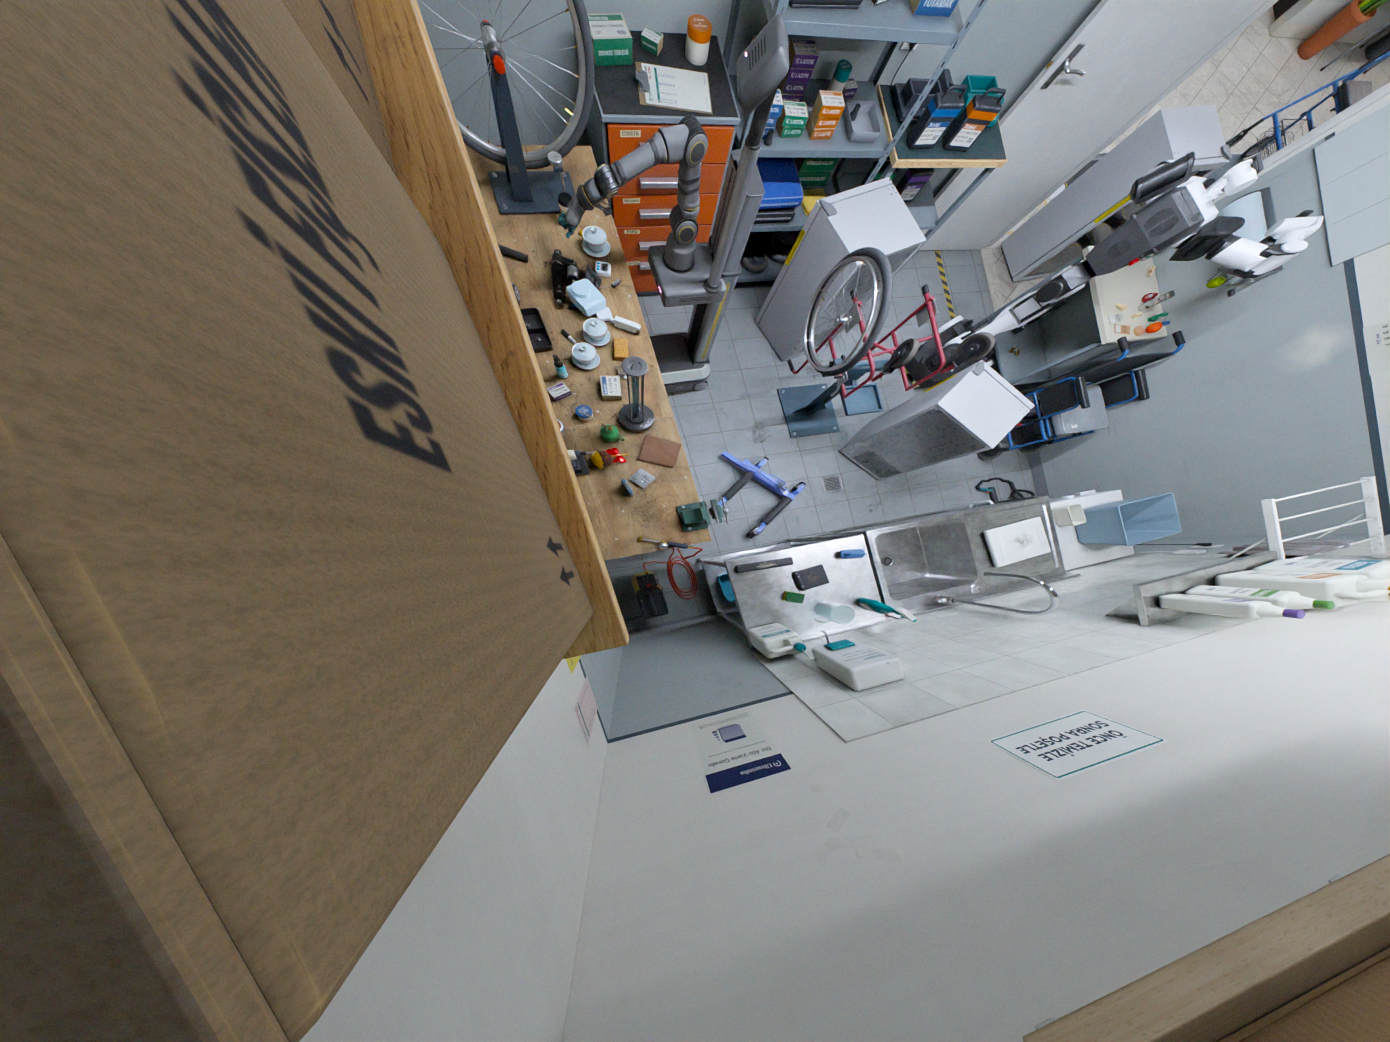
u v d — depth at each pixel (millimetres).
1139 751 644
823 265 1743
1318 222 1369
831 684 1095
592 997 429
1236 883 428
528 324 1345
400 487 68
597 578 221
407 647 54
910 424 1922
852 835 581
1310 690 720
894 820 595
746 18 1320
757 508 2456
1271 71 3177
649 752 917
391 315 95
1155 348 2042
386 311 93
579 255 1380
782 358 2423
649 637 2066
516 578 109
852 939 441
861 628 1554
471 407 132
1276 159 1550
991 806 588
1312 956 227
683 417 2349
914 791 646
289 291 59
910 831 570
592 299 1323
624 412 1393
